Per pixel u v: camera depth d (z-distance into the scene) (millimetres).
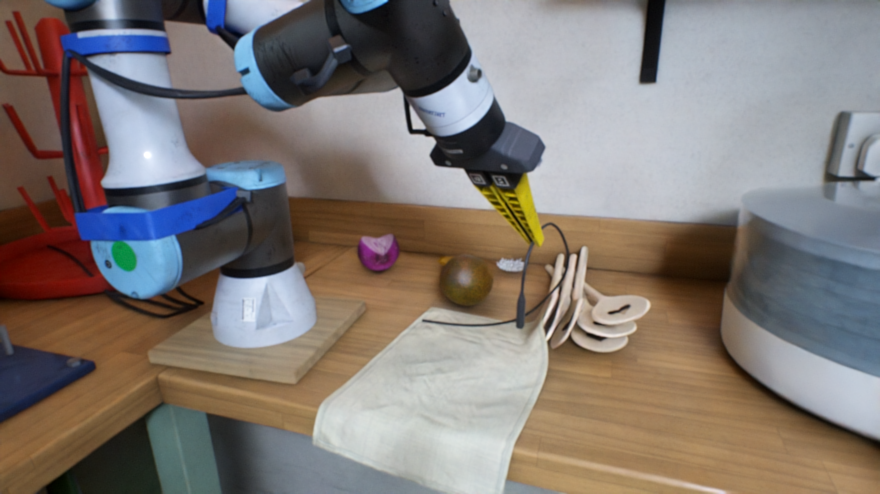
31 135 1016
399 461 496
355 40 348
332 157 994
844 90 711
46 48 820
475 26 837
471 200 933
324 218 1020
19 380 561
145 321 719
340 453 516
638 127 808
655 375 572
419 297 782
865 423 448
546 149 862
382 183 978
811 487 416
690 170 803
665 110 788
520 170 433
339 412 519
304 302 645
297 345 614
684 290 791
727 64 744
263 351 602
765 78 735
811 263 663
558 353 620
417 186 957
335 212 1008
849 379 448
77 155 876
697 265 825
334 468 1261
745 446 462
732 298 585
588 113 824
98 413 527
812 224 774
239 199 535
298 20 359
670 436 476
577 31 792
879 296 564
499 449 468
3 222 965
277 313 622
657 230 828
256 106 1012
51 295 785
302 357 588
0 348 628
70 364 584
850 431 479
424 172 944
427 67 361
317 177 1019
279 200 602
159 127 463
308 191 1036
